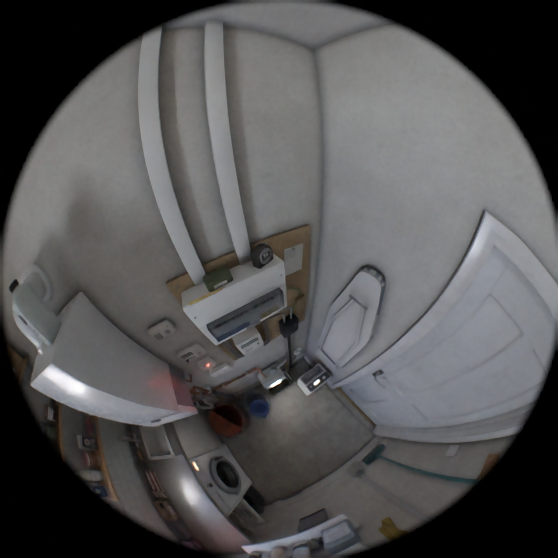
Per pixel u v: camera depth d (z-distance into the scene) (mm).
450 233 200
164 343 487
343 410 1235
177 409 369
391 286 454
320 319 1049
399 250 375
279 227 529
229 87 139
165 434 476
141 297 344
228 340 703
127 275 284
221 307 439
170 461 294
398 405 620
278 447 960
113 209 177
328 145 382
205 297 389
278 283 532
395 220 344
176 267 384
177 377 549
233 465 641
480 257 127
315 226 630
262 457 850
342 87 163
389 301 483
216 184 324
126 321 331
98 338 187
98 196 125
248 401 1332
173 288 394
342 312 710
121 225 214
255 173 363
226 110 180
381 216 381
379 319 560
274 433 1106
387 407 742
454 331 280
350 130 280
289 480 584
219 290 405
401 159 222
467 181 93
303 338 1390
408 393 540
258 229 485
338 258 650
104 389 117
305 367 1743
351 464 558
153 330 397
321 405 1334
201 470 363
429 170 173
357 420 1091
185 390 537
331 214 565
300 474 646
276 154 353
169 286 382
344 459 721
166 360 538
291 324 825
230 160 281
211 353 712
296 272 706
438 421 263
